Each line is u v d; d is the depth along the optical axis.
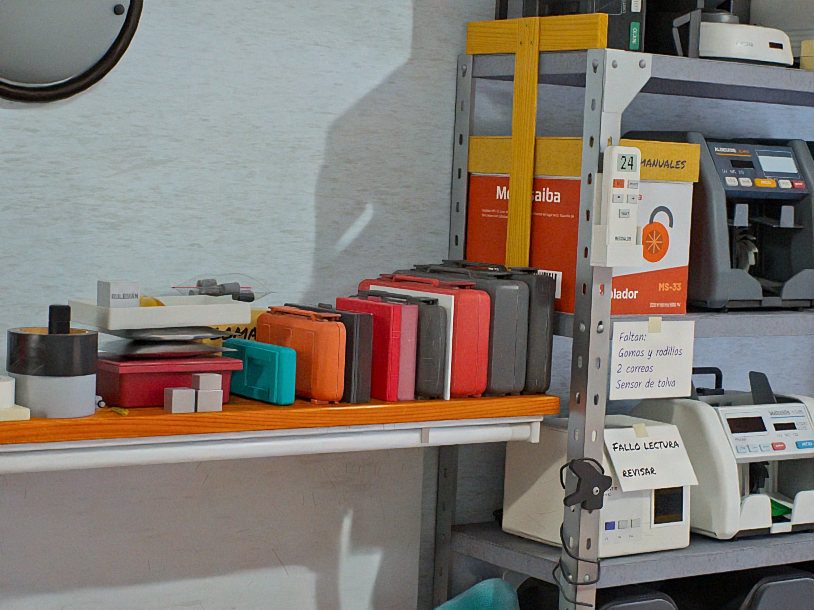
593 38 2.433
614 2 2.537
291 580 2.571
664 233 2.538
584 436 2.454
